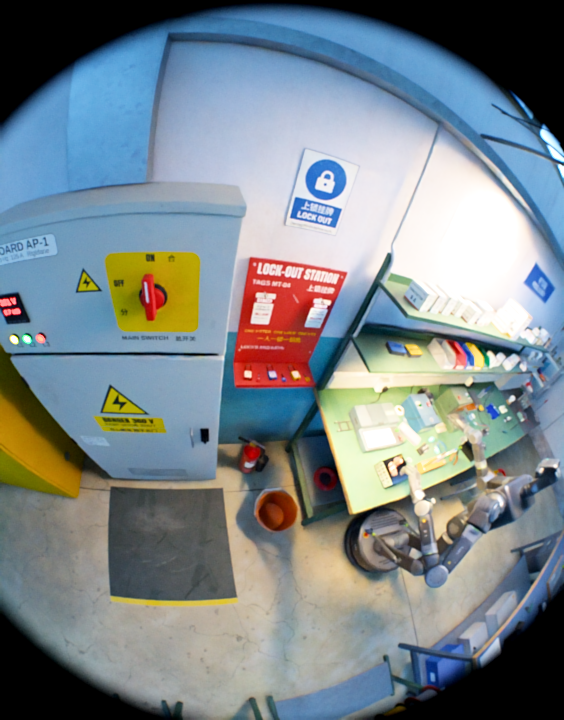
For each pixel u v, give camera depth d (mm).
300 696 626
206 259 491
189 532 1438
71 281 437
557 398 2379
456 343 1220
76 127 299
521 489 600
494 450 1399
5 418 704
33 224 299
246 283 887
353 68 307
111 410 837
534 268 967
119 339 601
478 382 1965
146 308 490
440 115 379
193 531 1450
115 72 215
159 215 393
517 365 1552
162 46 195
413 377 1500
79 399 754
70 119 271
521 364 1535
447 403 1459
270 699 603
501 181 570
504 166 466
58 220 320
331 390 1467
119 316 548
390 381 1412
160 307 532
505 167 468
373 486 1092
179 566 1254
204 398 871
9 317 426
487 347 1493
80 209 324
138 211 370
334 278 927
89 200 361
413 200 659
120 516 1366
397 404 1507
